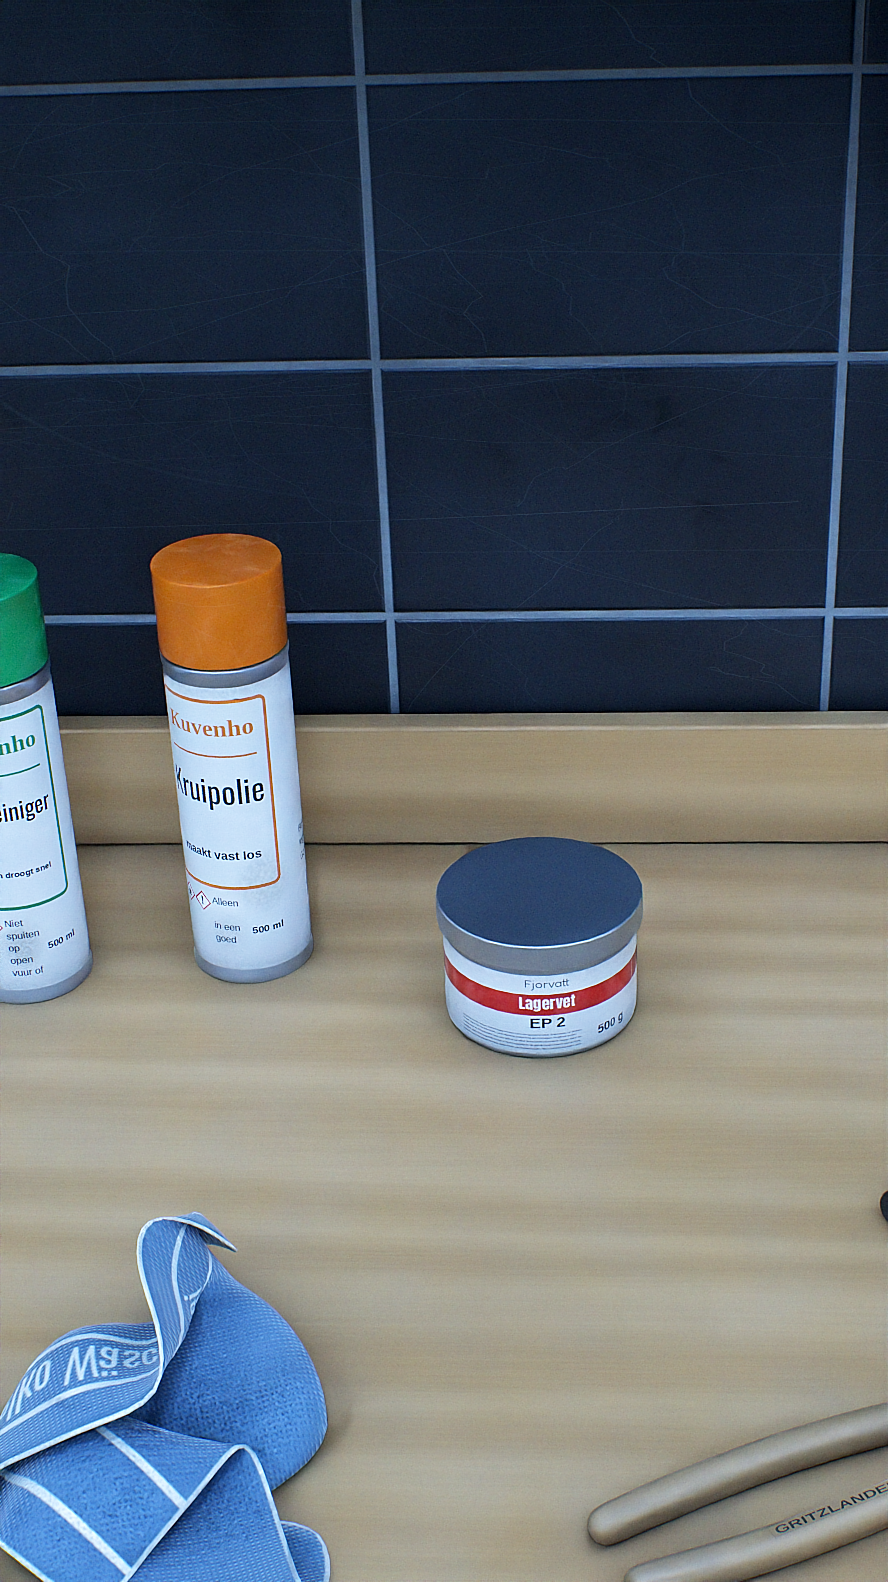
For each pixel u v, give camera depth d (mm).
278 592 1085
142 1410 873
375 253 1142
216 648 1075
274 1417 873
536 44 1084
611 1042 1117
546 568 1226
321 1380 917
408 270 1145
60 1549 809
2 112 1115
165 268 1152
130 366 1180
